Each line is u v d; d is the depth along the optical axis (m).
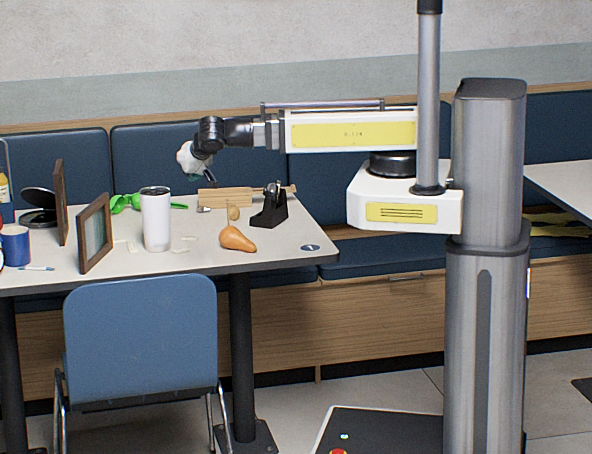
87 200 4.267
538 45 4.539
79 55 4.174
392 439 3.373
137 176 4.285
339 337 4.234
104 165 4.253
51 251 3.484
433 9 2.718
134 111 4.276
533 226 4.478
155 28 4.203
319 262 3.395
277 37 4.309
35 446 3.912
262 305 4.131
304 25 4.317
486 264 2.934
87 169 4.241
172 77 4.269
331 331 4.220
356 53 4.391
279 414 4.078
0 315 3.566
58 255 3.450
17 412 3.673
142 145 4.263
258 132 2.994
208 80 4.301
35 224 3.666
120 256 3.428
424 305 4.269
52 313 3.952
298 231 3.598
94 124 4.247
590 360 4.422
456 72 4.499
